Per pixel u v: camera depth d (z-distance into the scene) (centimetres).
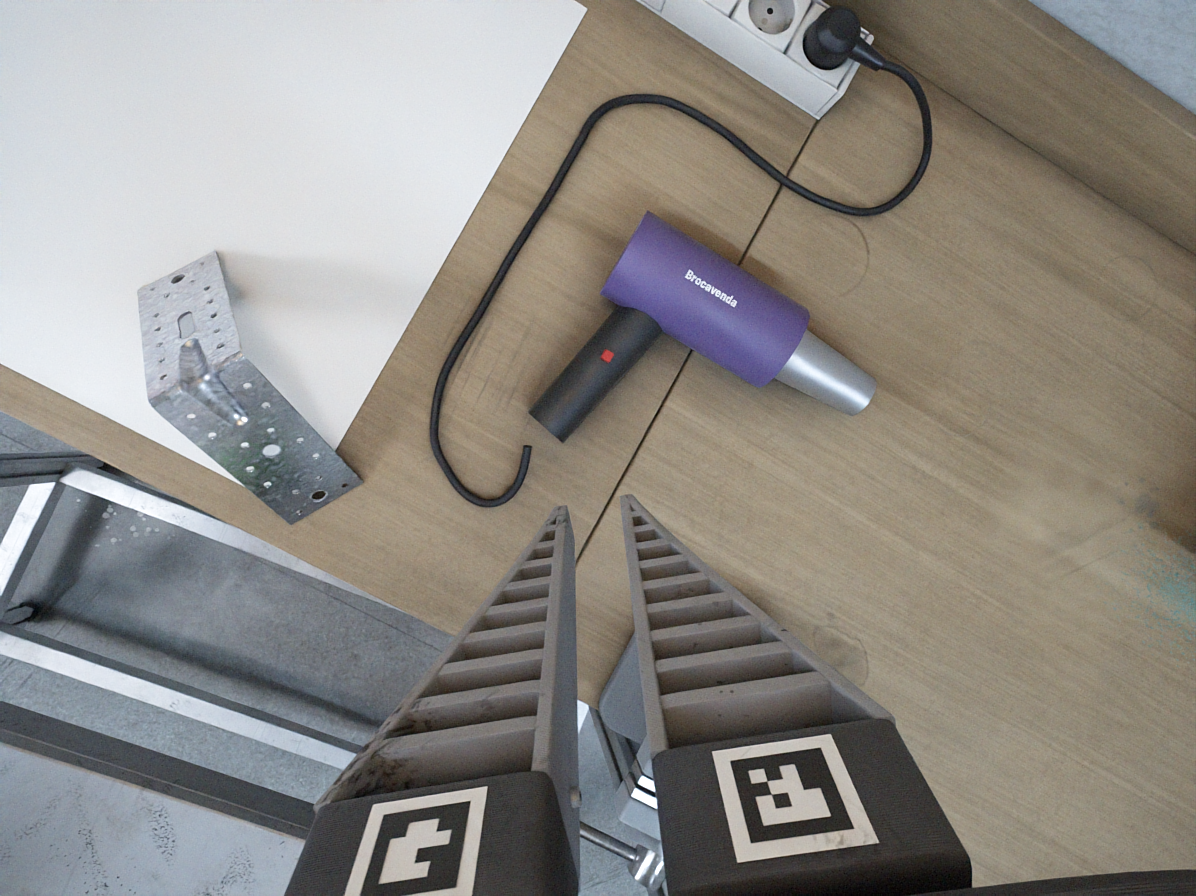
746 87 60.8
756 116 60.9
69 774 50.5
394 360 57.0
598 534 59.3
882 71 62.4
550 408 54.9
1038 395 64.6
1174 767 66.6
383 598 57.0
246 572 140.9
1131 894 7.7
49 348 53.6
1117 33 52.7
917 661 63.2
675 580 15.8
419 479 57.3
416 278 57.1
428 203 57.2
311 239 56.0
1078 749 65.3
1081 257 65.1
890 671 62.8
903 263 62.8
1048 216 64.6
